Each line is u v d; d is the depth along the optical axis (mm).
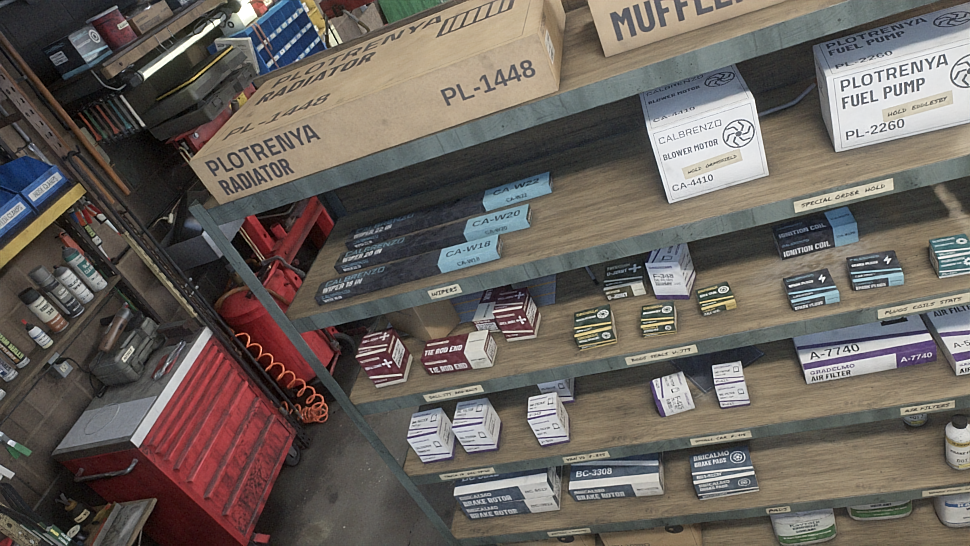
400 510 3144
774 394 1787
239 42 4166
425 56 1359
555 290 1934
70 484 2904
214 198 1558
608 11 1238
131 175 3595
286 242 4133
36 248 3005
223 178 1460
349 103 1318
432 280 1591
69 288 2943
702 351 1592
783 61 1634
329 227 4694
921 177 1251
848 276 1547
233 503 3091
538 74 1241
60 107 3071
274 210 4114
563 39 1474
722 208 1374
